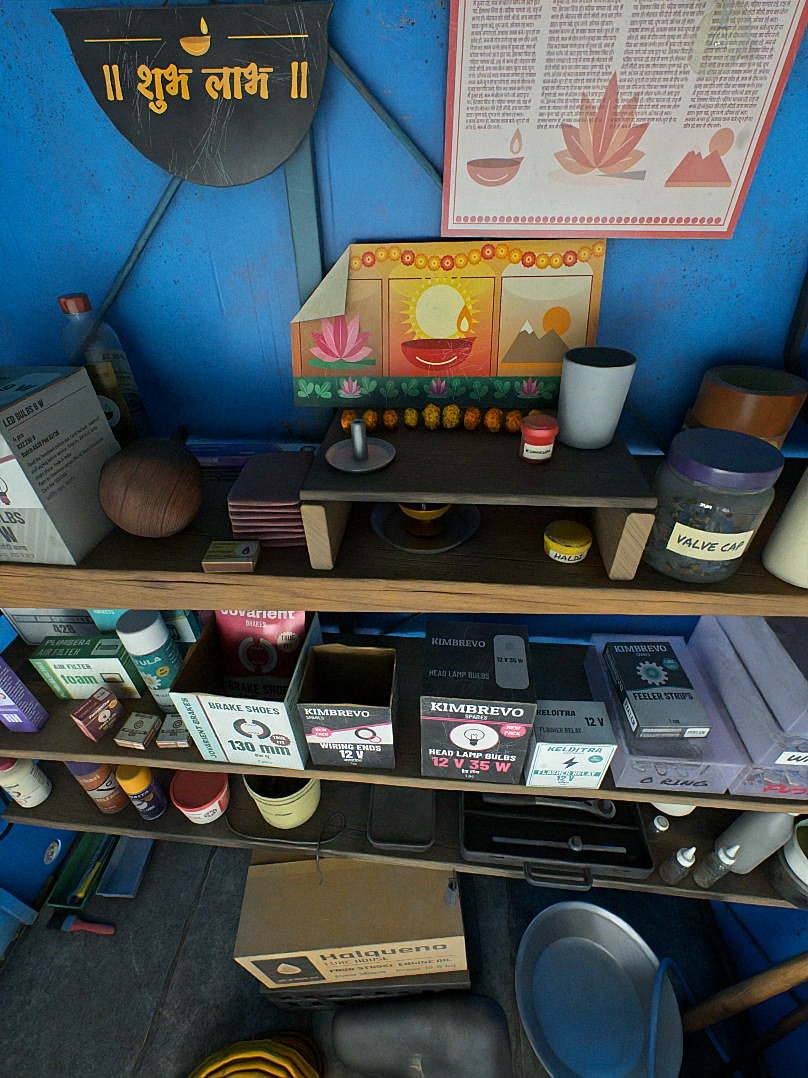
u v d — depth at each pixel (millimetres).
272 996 1182
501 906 1490
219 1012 1305
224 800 967
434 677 634
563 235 533
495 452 503
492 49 450
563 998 1324
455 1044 1114
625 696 714
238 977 1361
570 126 478
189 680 710
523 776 730
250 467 560
